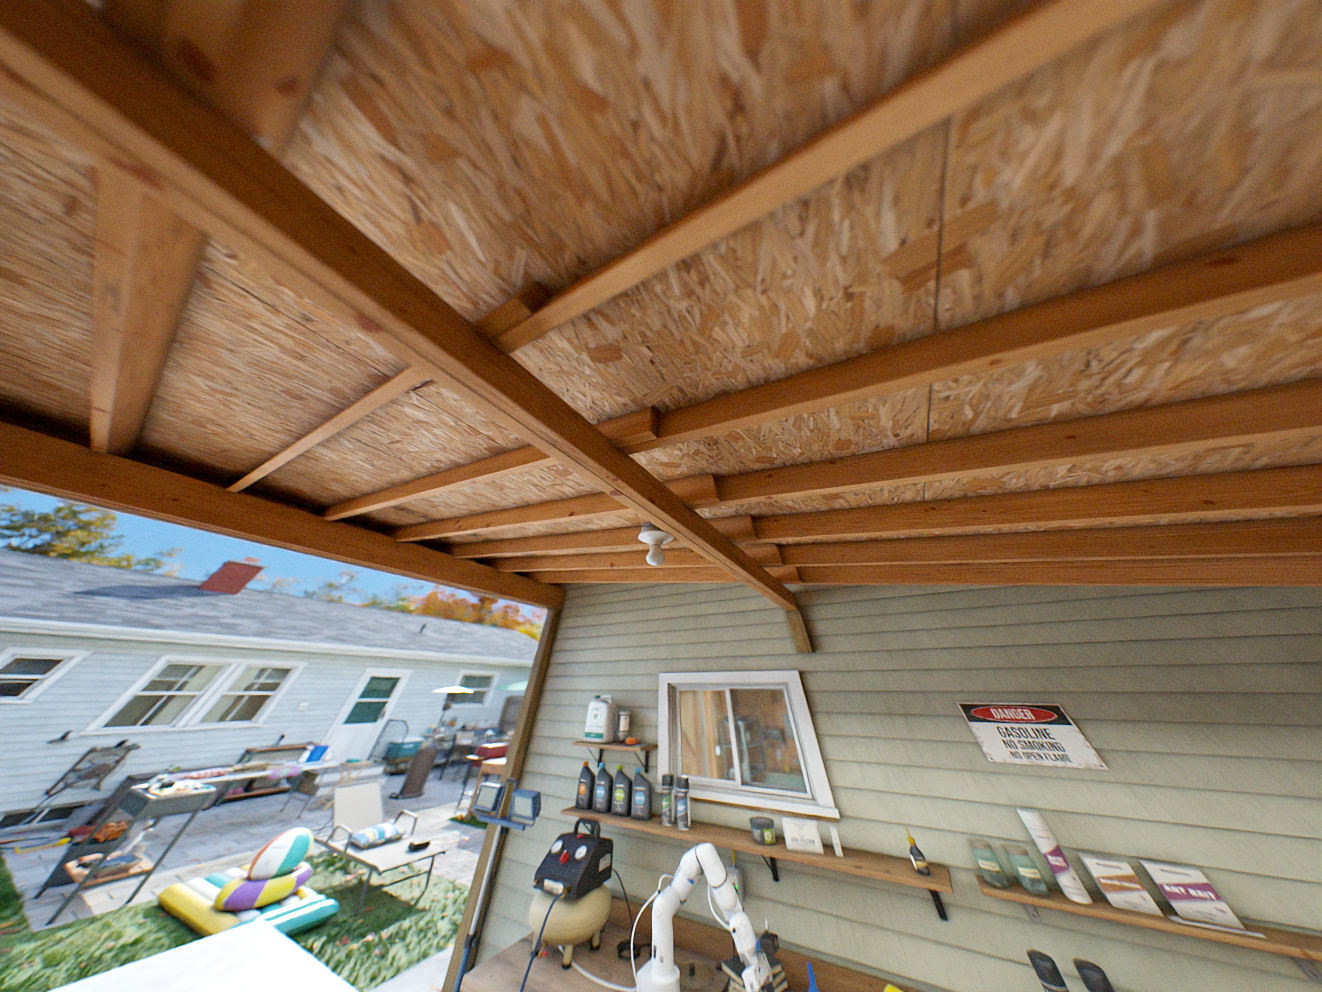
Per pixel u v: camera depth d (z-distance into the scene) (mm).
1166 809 1139
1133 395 682
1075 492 967
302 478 1691
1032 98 365
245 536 1677
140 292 636
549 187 489
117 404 1025
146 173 335
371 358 854
